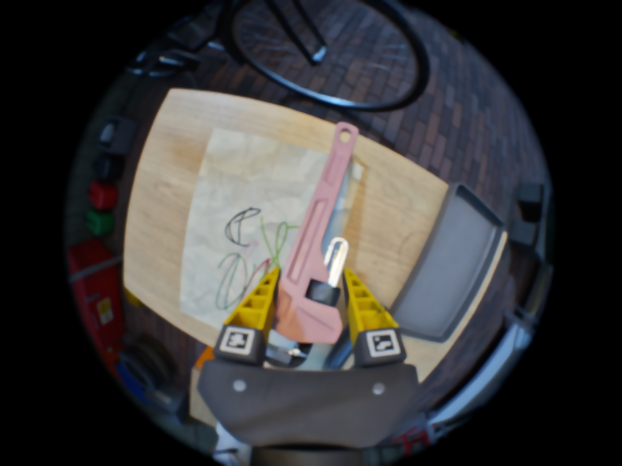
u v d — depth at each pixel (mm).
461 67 708
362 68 779
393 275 291
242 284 300
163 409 999
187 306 313
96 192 741
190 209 285
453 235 276
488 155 808
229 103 258
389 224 280
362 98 808
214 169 275
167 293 312
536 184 608
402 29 226
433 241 257
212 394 62
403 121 816
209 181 278
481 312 961
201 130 266
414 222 278
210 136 267
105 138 677
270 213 282
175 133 267
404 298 269
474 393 855
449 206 245
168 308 318
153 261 303
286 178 274
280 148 268
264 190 278
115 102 664
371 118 824
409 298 294
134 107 819
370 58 761
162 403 854
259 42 758
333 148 207
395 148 842
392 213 277
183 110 260
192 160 274
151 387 759
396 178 269
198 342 1047
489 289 934
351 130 215
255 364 92
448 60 716
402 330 291
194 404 410
